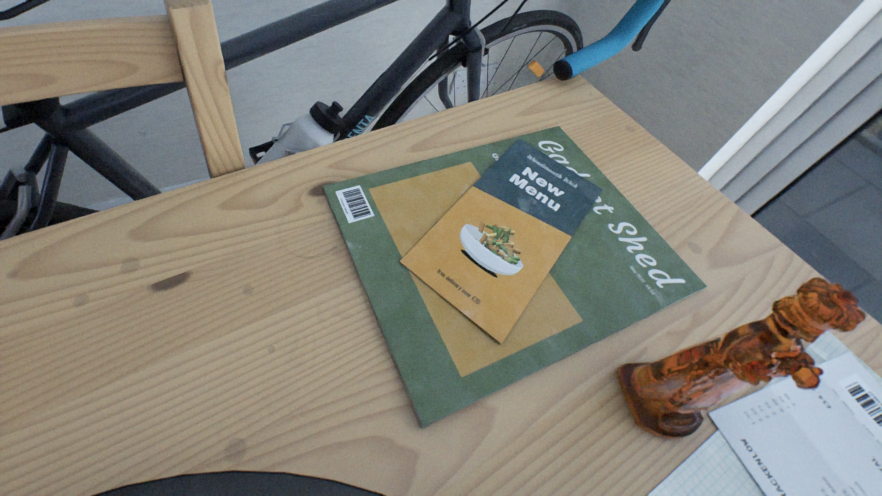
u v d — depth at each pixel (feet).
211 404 0.975
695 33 3.209
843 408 1.126
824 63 2.850
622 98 3.869
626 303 1.244
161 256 1.190
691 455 1.018
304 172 1.442
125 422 0.934
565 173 1.553
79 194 3.335
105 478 0.869
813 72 2.884
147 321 1.075
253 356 1.051
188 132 3.353
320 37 3.245
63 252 1.165
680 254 1.402
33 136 2.862
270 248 1.245
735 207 1.569
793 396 1.133
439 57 2.621
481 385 1.051
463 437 0.990
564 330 1.168
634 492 0.959
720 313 1.278
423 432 0.987
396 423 0.993
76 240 1.192
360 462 0.936
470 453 0.971
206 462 0.905
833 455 1.050
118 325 1.061
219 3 2.760
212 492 0.702
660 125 3.608
